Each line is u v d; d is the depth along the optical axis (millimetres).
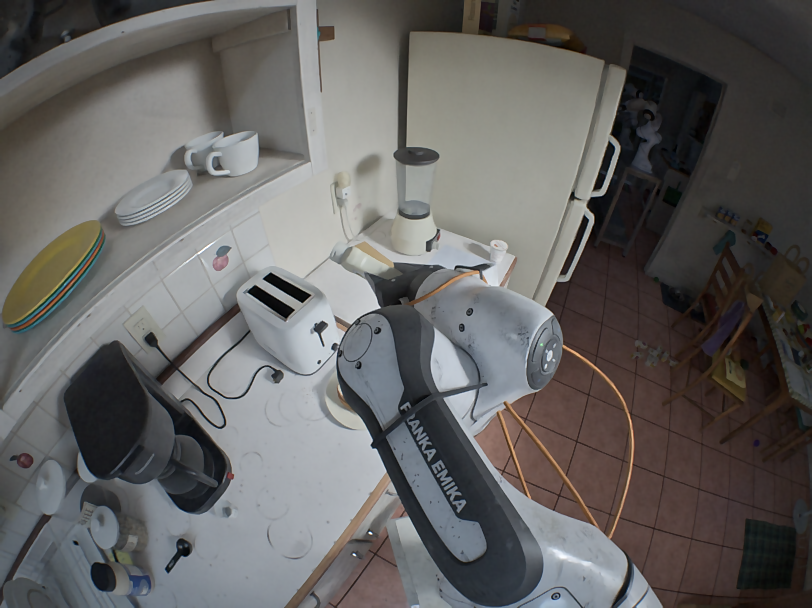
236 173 450
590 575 113
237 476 564
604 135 767
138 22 146
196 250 627
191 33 289
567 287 2410
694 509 1084
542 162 941
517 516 138
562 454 1461
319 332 676
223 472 532
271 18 329
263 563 435
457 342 321
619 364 1875
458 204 1231
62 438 349
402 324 242
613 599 98
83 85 231
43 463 285
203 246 641
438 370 237
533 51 711
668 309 2274
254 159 458
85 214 345
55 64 92
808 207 1126
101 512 320
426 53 874
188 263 617
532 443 1517
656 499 1192
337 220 1090
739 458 1229
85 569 243
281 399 718
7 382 138
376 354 231
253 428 655
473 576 122
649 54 2841
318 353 748
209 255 667
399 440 191
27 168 197
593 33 1592
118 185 390
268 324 656
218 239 675
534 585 112
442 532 146
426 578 576
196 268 644
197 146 439
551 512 153
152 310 560
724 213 1696
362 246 1166
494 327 278
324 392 743
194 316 683
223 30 365
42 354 180
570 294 2352
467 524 141
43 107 179
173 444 400
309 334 689
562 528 140
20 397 143
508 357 262
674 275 2427
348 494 571
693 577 779
